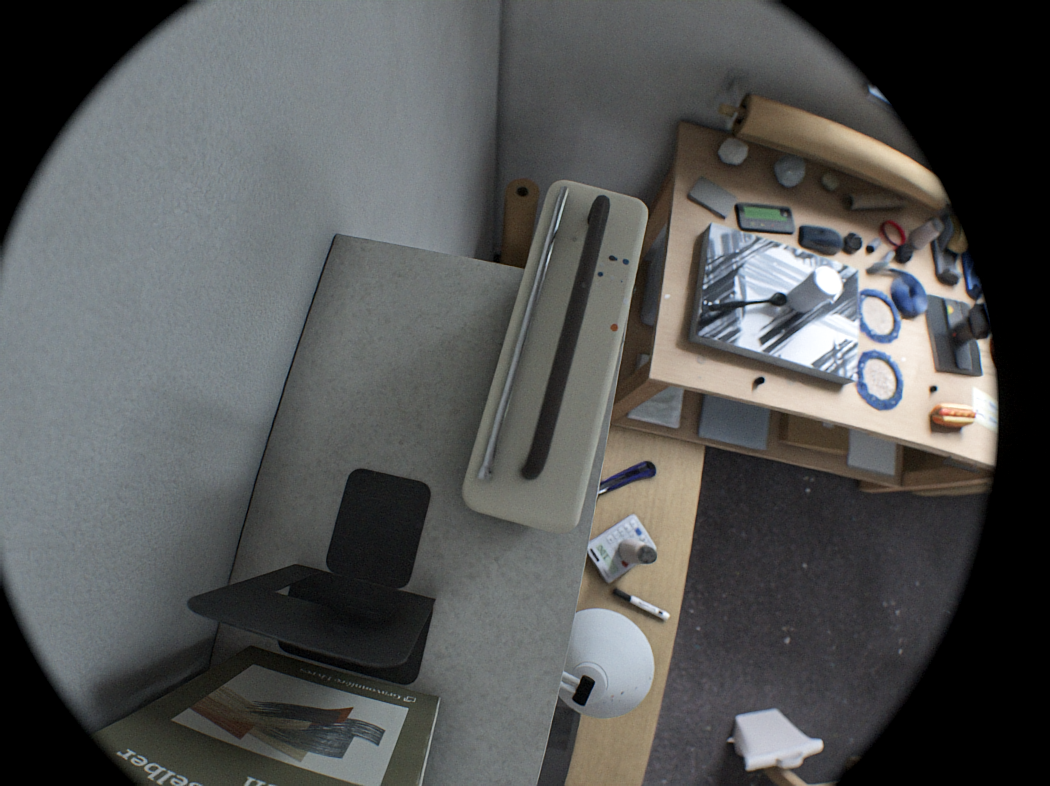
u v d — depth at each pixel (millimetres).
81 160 160
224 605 231
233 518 363
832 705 1604
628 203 285
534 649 360
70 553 201
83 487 206
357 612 364
